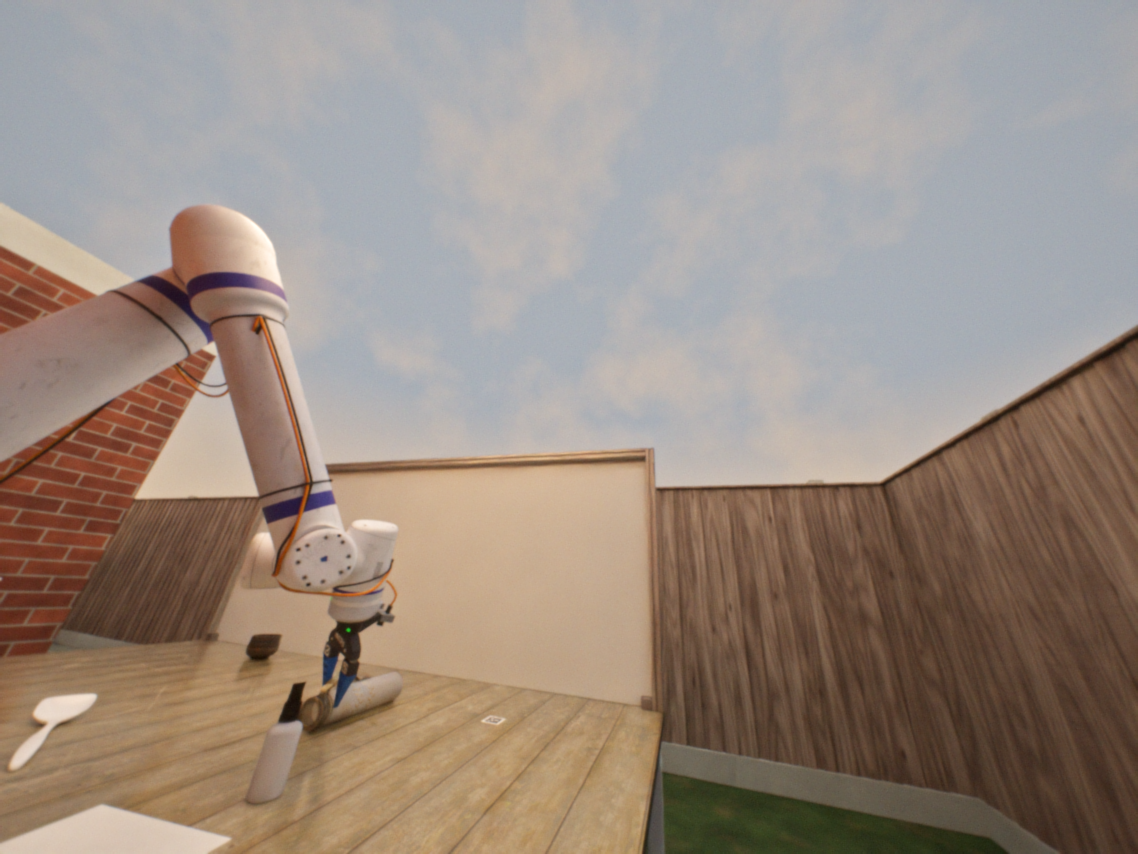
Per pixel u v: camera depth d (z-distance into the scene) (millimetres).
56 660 1033
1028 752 1472
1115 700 1154
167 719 696
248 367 562
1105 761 1199
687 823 1673
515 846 420
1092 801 1244
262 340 580
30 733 603
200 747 598
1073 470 1240
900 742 1913
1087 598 1225
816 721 2043
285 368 599
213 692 863
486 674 1123
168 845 384
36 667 956
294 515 557
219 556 4027
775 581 2379
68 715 669
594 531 1214
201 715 726
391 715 796
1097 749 1220
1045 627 1375
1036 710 1430
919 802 1801
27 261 1776
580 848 423
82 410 541
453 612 1236
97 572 4573
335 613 713
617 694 1004
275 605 1459
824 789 1917
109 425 2003
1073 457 1240
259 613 1465
